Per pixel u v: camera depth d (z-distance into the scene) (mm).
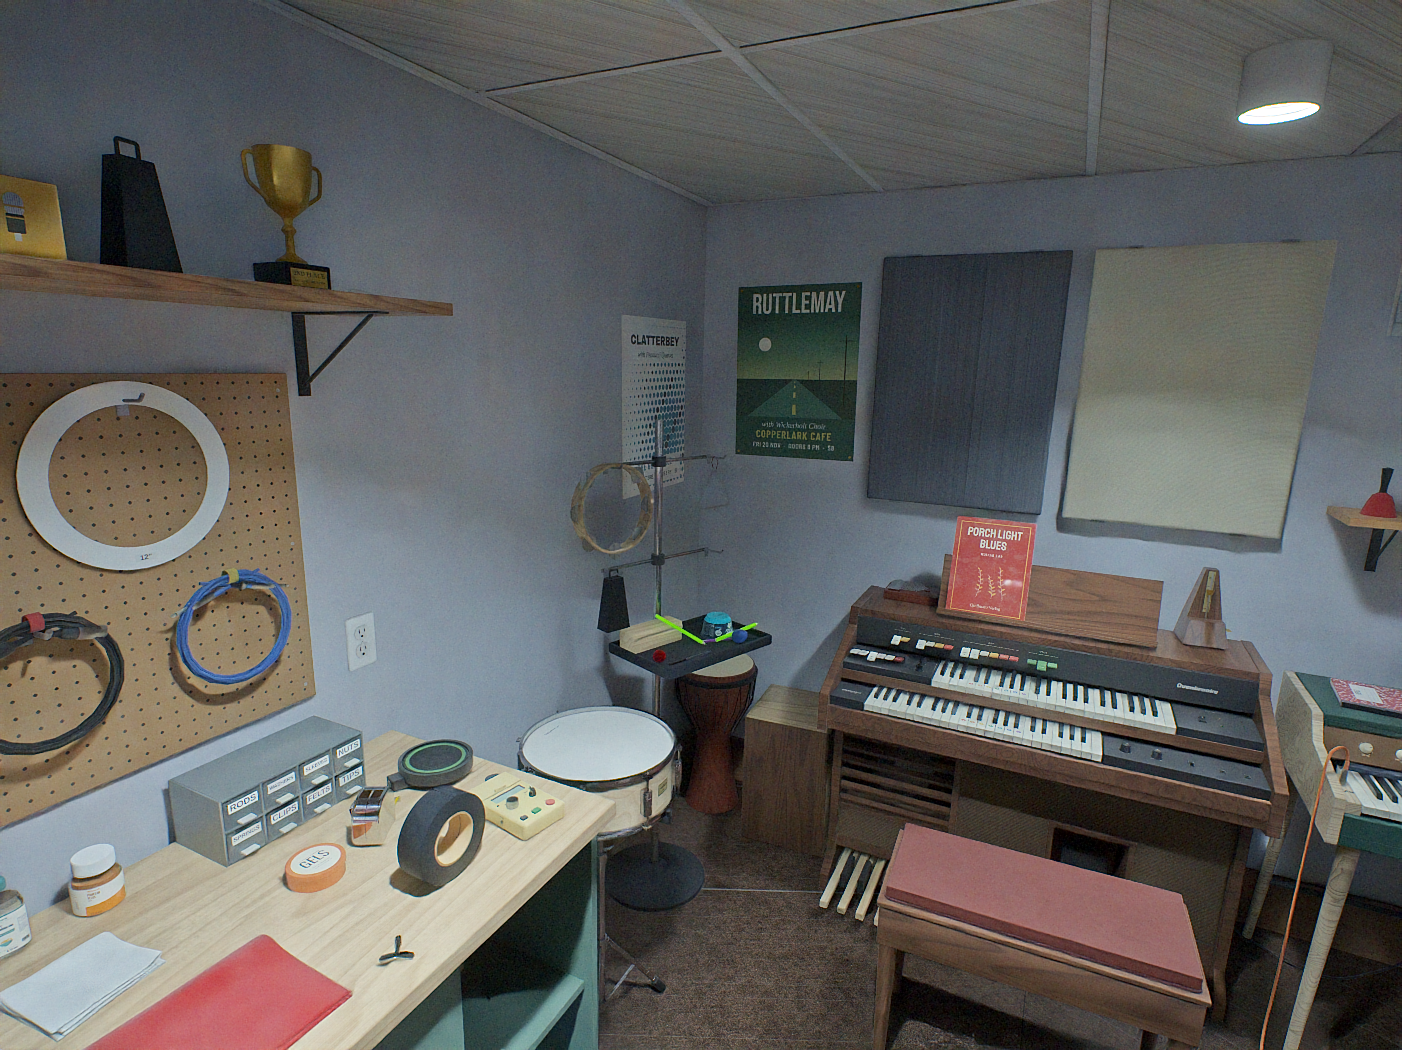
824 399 2669
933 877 1777
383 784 1441
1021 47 1340
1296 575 2152
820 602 2817
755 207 2655
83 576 1099
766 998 2042
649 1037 1915
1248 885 2342
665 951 2197
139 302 1134
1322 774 1768
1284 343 2029
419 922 1091
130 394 1117
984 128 1792
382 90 1468
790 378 2710
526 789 1378
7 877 1068
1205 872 2039
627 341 2358
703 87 1576
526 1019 1413
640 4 1214
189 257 1189
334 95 1379
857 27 1296
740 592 2959
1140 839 2098
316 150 1359
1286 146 1875
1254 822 1765
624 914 2340
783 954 2196
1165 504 2220
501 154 1776
